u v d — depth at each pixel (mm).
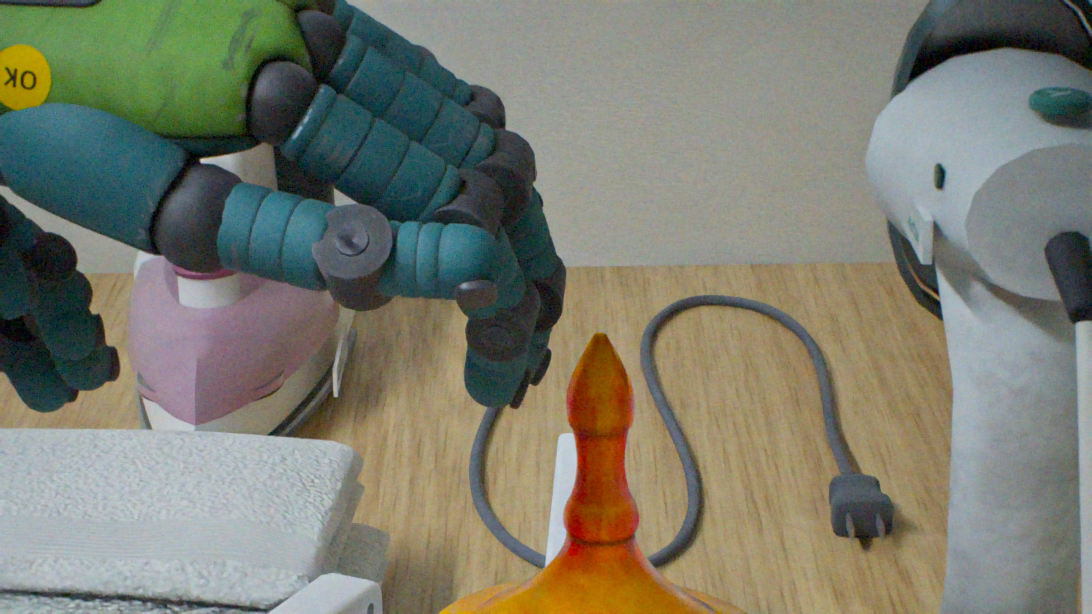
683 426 1164
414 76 520
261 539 873
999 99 648
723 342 1279
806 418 1171
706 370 1238
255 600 846
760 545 1030
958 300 663
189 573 855
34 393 614
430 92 518
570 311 1333
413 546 1036
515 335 519
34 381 613
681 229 1417
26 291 563
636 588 584
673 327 1304
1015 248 624
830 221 1413
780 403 1191
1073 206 620
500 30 1374
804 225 1414
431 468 1120
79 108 495
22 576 858
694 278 1385
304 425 1176
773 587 990
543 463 1123
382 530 992
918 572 1001
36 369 614
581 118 1393
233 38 496
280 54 498
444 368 1249
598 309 1335
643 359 1241
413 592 993
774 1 1365
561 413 1184
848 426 1160
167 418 1104
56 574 857
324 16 512
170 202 493
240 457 941
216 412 1091
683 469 1105
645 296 1356
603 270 1403
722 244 1420
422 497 1087
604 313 1329
